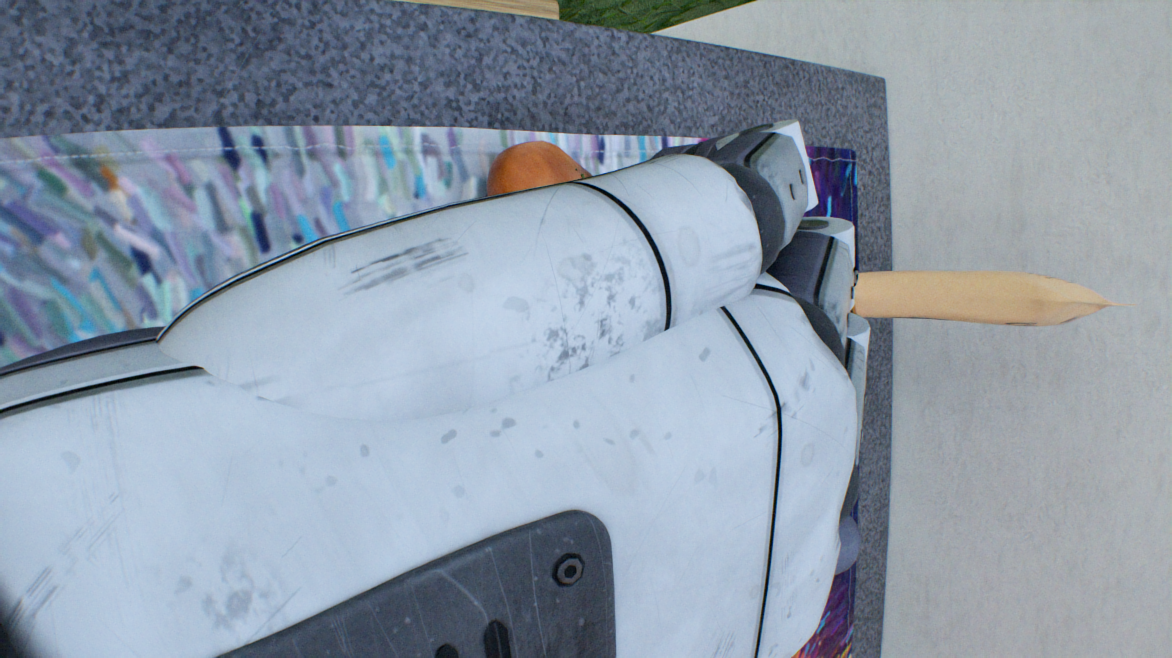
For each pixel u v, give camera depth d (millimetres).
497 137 295
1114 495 402
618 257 71
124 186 211
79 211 203
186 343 59
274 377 59
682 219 75
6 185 188
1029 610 452
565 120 316
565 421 69
